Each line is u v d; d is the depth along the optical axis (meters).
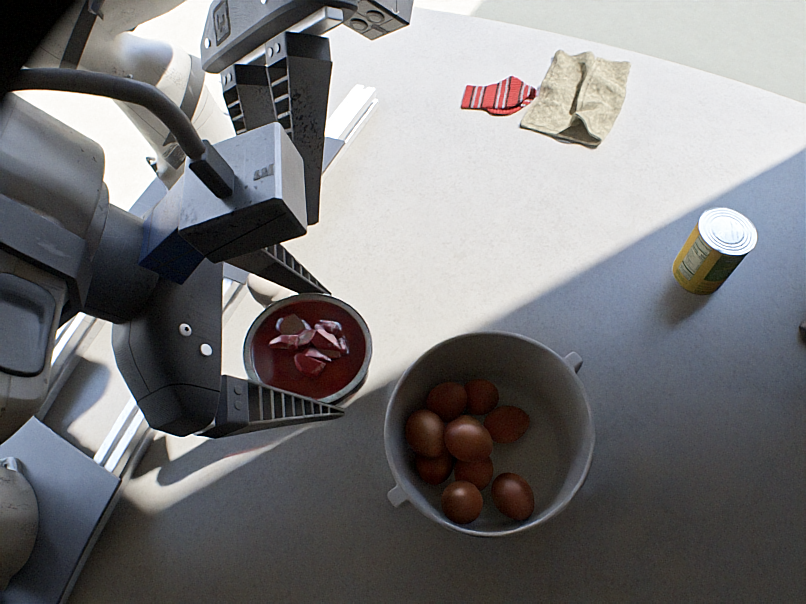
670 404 0.579
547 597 0.502
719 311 0.625
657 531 0.522
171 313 0.189
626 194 0.711
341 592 0.516
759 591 0.487
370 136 0.792
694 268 0.598
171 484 0.574
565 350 0.616
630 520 0.529
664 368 0.598
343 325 0.317
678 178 0.719
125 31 0.449
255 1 0.204
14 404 0.114
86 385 0.638
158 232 0.172
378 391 0.608
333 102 0.835
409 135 0.787
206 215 0.156
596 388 0.593
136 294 0.181
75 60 0.415
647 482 0.544
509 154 0.756
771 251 0.658
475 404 0.513
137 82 0.116
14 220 0.118
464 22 0.914
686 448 0.556
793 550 0.501
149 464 0.586
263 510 0.557
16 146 0.120
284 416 0.242
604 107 0.757
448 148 0.769
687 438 0.561
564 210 0.705
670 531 0.521
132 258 0.175
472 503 0.455
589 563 0.514
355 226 0.716
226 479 0.574
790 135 0.749
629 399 0.585
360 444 0.582
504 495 0.480
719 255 0.552
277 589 0.520
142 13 0.416
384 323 0.647
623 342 0.615
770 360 0.593
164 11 0.433
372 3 0.261
